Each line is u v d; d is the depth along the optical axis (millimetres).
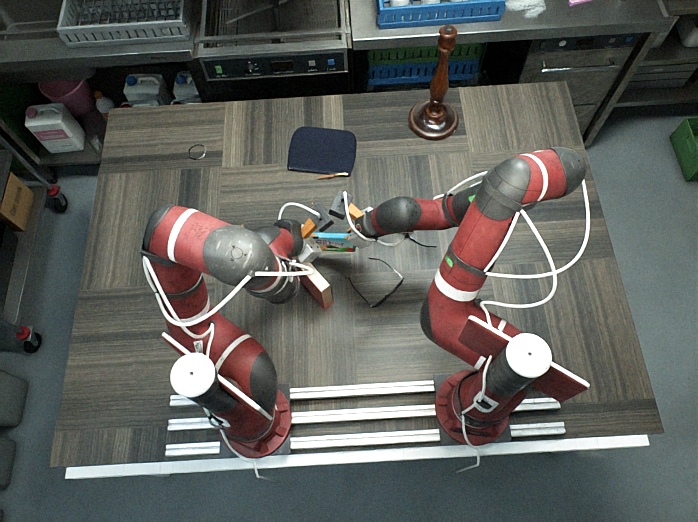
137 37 2182
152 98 2756
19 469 2397
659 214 2827
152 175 1940
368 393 1568
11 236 2584
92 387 1630
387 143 1967
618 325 1661
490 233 1086
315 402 1592
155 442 1558
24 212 2669
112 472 1531
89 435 1572
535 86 2056
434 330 1272
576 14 2210
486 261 1133
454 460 2359
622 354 1624
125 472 1530
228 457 1501
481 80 2923
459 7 2132
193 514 2301
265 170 1934
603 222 1809
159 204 1889
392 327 1680
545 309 1689
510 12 2225
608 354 1625
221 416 1192
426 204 1419
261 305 1722
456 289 1192
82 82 2823
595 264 1747
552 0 2246
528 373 969
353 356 1645
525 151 1935
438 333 1268
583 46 2330
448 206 1418
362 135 1985
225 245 930
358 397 1594
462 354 1261
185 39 2202
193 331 1235
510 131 1973
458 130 1982
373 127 1999
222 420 1233
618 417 1549
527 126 1980
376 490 2318
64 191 2995
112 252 1816
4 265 2514
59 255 2831
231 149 1977
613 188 2900
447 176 1902
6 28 2614
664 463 2329
